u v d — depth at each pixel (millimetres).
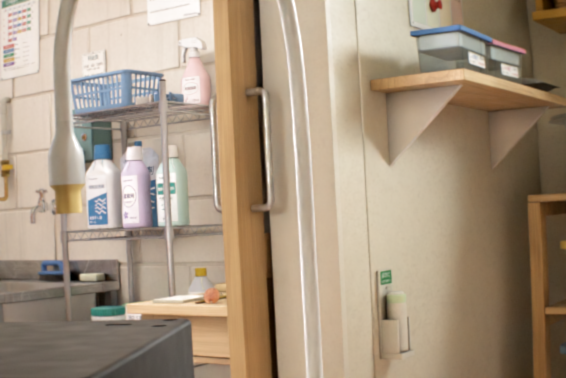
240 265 1446
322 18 1452
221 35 1465
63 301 2862
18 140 3338
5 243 3380
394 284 1594
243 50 1487
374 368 1523
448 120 1828
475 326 1886
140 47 3012
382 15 1620
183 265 2917
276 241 1498
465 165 1886
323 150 1451
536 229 1942
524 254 2158
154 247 2975
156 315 2272
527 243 2180
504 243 2049
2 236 3390
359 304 1489
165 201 2544
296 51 371
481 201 1948
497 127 1995
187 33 2904
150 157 2876
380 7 1616
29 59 3304
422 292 1684
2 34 3393
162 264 2963
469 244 1880
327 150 1447
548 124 2281
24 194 3319
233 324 1452
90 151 2996
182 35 2915
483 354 1916
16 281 3223
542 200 1937
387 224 1585
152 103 2580
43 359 232
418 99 1571
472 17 1979
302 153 370
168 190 2546
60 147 320
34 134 3289
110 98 2928
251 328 1459
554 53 2270
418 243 1681
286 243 1488
